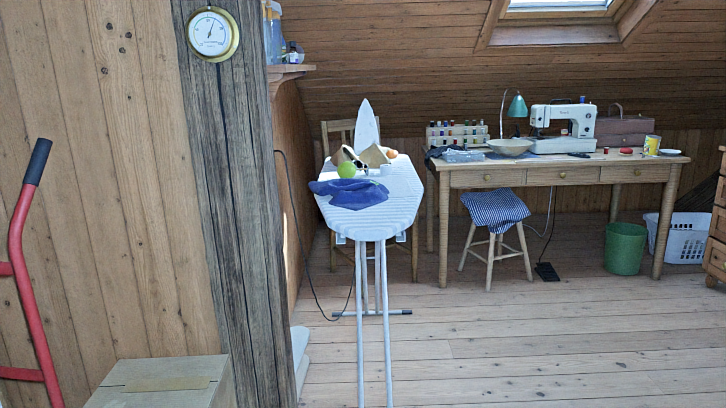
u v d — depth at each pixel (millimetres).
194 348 1335
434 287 2702
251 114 1098
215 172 1138
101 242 1237
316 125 3459
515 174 2493
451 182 2503
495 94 3072
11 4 1063
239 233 1184
